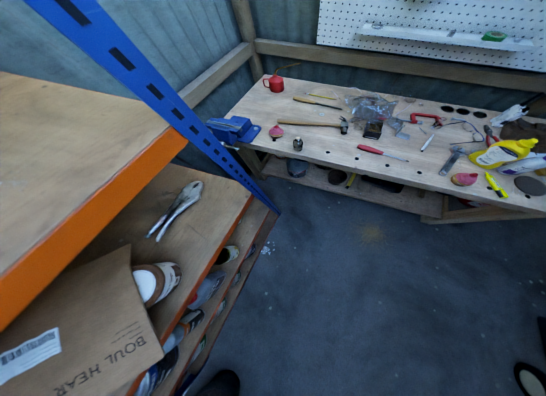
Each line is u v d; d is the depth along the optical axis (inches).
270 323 42.93
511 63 26.76
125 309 14.32
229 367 39.08
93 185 6.84
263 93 38.74
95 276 15.93
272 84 36.58
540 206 24.65
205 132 10.72
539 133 29.97
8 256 5.55
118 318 14.04
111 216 7.59
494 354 39.70
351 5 25.70
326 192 61.02
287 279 47.68
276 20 33.63
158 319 16.72
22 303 5.98
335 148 30.45
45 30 15.24
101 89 19.65
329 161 29.06
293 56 37.62
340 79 41.61
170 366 24.64
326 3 26.30
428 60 32.11
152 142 8.09
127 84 6.21
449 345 40.55
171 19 23.37
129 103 9.43
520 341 40.77
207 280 26.56
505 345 40.45
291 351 40.31
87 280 15.76
